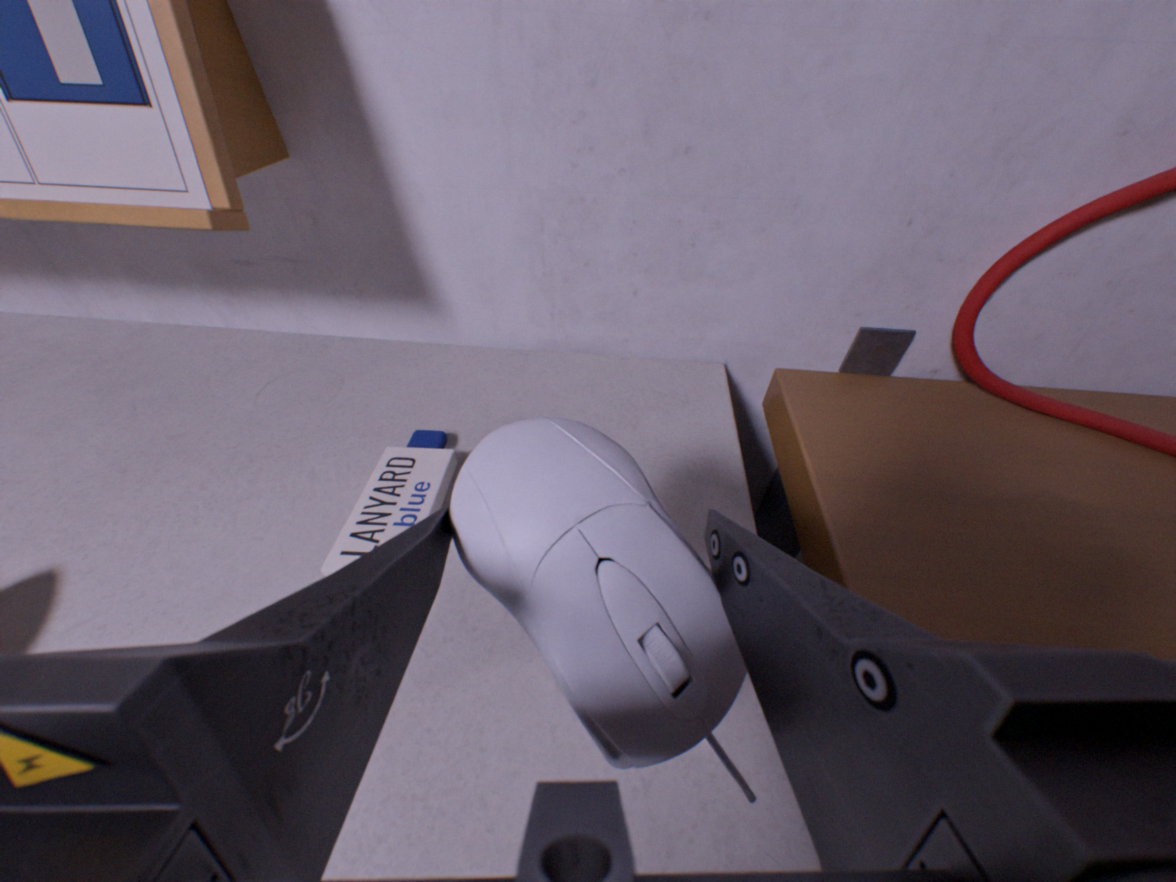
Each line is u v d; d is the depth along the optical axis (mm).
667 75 241
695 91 244
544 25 232
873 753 66
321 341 371
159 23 182
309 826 73
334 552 215
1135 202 248
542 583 99
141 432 289
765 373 369
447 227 311
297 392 322
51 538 232
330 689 75
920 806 57
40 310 401
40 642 194
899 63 228
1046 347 328
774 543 421
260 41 248
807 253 298
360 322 374
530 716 177
